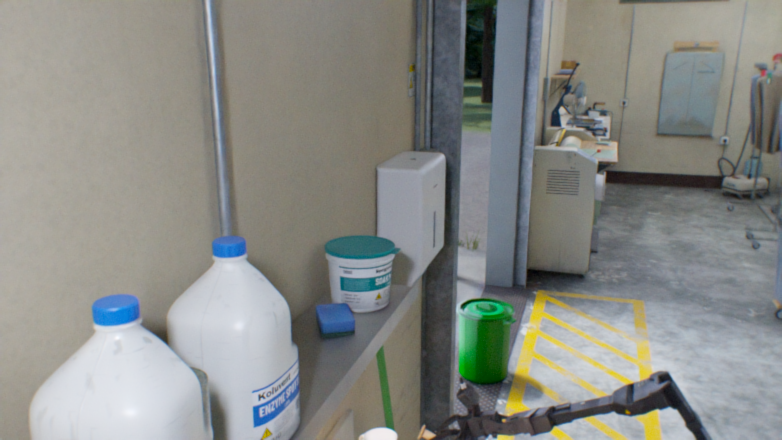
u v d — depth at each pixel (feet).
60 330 2.672
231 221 3.808
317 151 4.879
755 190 27.270
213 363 3.020
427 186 6.259
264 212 4.175
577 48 29.188
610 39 28.788
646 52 28.585
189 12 3.297
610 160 18.137
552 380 13.216
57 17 2.544
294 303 4.713
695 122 28.648
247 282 3.090
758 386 13.193
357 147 5.676
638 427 11.740
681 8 27.877
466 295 17.363
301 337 4.471
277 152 4.278
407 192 6.139
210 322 2.988
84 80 2.685
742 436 11.586
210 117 3.528
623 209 25.875
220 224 3.623
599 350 14.482
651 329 15.543
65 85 2.598
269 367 3.091
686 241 22.025
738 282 18.521
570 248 18.379
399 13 6.502
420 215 6.175
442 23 7.546
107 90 2.806
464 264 19.660
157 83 3.103
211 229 3.619
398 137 6.802
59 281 2.644
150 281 3.165
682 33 28.093
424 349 8.590
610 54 28.934
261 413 3.104
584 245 18.268
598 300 17.147
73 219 2.683
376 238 5.097
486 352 12.785
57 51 2.553
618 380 13.269
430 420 8.889
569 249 18.393
